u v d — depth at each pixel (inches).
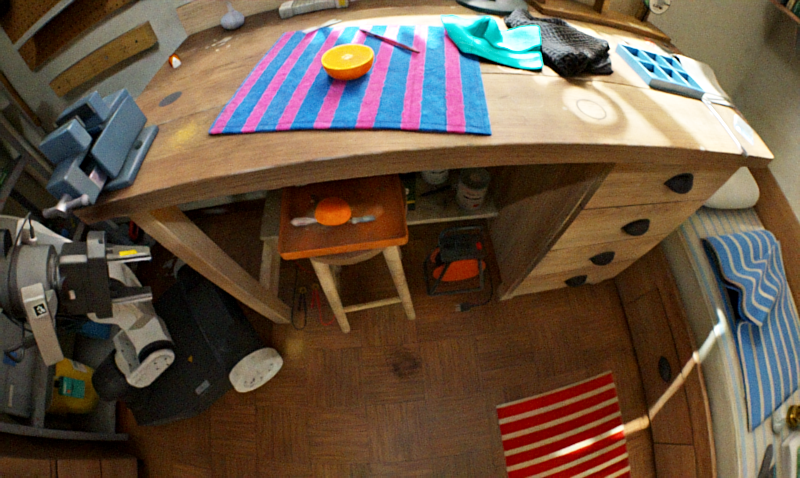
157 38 23.04
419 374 39.57
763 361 19.18
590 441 32.58
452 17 19.53
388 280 46.56
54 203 34.41
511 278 38.55
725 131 14.23
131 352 29.73
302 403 37.71
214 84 16.82
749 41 22.01
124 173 12.49
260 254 49.41
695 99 16.11
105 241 10.56
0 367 14.16
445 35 17.86
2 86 16.00
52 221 32.14
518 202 33.98
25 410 15.98
